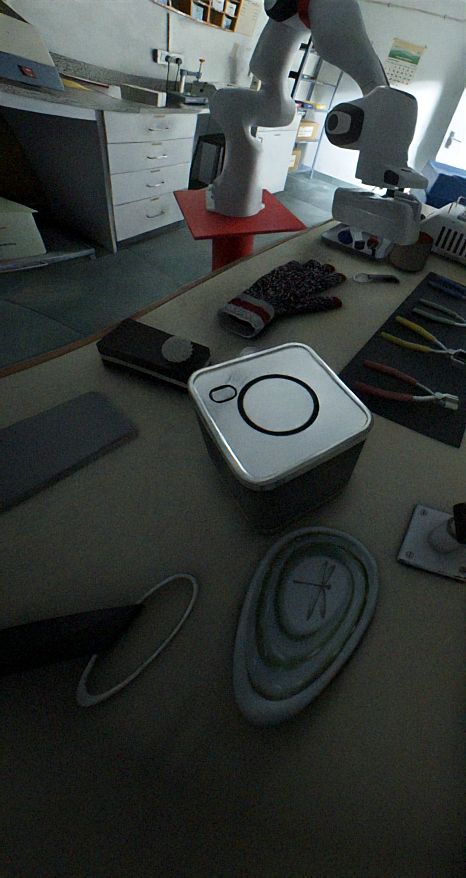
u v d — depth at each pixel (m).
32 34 0.895
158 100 1.296
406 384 0.451
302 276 0.559
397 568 0.229
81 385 0.248
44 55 0.922
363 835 0.145
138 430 0.239
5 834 0.132
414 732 0.163
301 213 2.782
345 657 0.161
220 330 0.404
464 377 0.507
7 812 0.134
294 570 0.195
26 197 1.302
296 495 0.194
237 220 0.870
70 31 1.236
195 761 0.144
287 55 0.697
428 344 0.548
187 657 0.158
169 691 0.152
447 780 0.158
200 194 0.915
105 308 1.121
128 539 0.183
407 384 0.452
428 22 2.867
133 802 0.138
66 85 1.093
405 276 0.728
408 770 0.156
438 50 2.975
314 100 3.371
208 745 0.146
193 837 0.136
